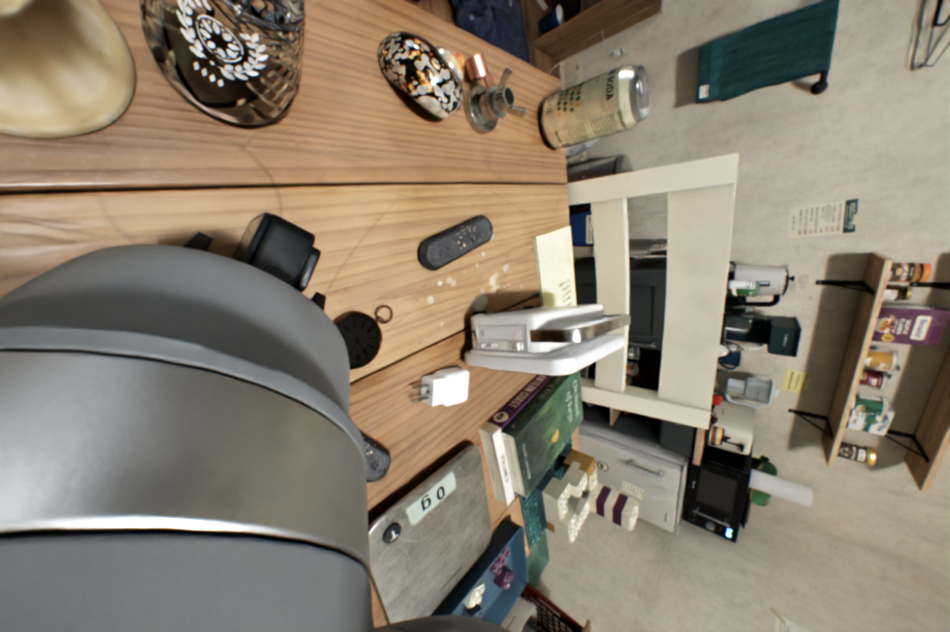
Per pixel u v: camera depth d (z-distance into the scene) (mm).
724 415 1500
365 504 55
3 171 112
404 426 280
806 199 1264
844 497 1470
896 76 1009
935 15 890
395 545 263
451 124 283
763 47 1129
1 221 113
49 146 120
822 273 1299
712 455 1519
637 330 1482
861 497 1423
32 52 97
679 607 1365
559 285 461
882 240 1150
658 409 497
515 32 1414
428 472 308
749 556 1516
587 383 579
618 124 336
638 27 1467
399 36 211
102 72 121
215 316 59
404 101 244
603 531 1781
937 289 1089
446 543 313
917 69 975
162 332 50
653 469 1565
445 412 318
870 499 1401
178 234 154
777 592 1350
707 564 1517
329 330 90
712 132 1410
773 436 1614
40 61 101
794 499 1304
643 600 1416
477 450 336
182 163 152
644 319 1442
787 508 1664
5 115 107
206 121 157
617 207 444
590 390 564
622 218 445
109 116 129
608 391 543
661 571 1524
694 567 1514
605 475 1804
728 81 1235
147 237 146
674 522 1590
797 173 1259
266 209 183
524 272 399
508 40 1383
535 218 405
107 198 134
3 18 84
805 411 1485
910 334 1112
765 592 1359
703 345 442
